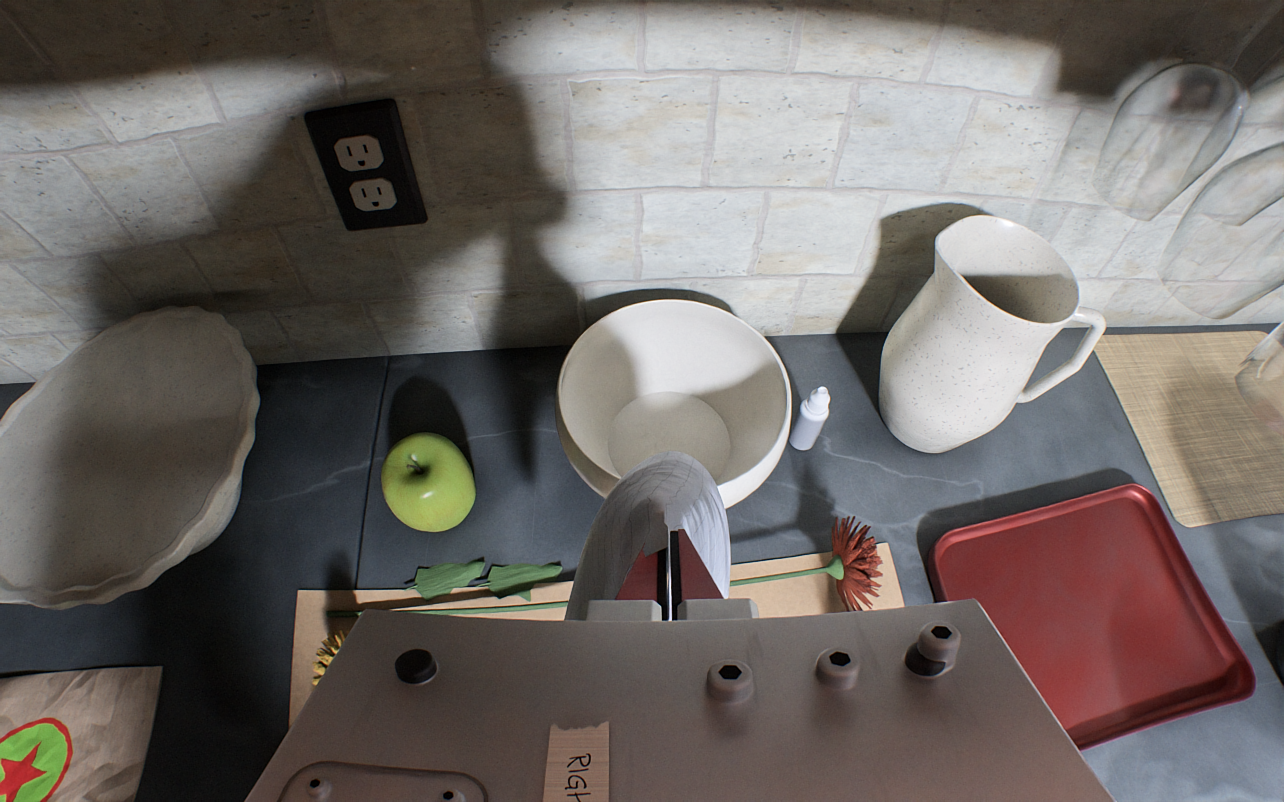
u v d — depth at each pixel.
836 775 0.061
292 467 0.527
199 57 0.318
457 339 0.589
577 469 0.455
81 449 0.400
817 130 0.422
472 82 0.371
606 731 0.070
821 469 0.538
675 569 0.133
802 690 0.075
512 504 0.515
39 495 0.375
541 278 0.531
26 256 0.425
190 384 0.439
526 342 0.601
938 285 0.431
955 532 0.487
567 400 0.510
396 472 0.456
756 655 0.083
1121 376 0.601
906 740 0.065
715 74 0.382
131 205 0.401
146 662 0.412
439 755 0.065
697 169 0.447
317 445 0.541
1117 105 0.392
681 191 0.464
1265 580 0.463
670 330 0.551
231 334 0.465
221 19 0.301
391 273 0.508
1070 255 0.539
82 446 0.401
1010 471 0.536
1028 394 0.502
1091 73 0.371
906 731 0.066
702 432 0.546
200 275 0.476
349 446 0.541
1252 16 0.335
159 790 0.360
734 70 0.379
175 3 0.288
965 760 0.060
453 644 0.086
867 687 0.074
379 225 0.456
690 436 0.544
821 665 0.076
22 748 0.370
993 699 0.069
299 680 0.417
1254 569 0.470
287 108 0.362
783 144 0.432
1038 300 0.448
